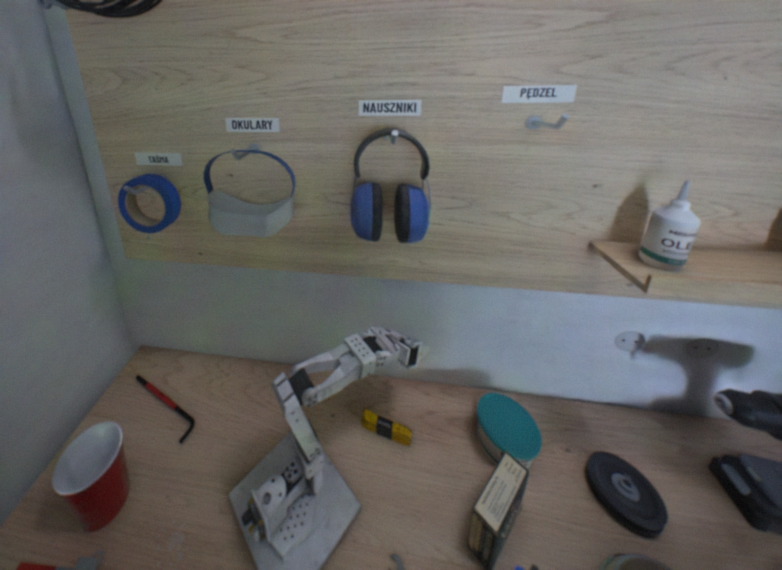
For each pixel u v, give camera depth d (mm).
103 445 513
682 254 407
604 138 446
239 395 649
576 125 447
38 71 549
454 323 618
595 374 602
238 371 700
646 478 484
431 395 638
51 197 575
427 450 548
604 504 469
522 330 598
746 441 547
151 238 631
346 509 472
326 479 507
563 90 436
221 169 559
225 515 477
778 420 416
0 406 496
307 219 562
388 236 546
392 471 522
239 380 680
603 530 450
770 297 373
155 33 503
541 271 521
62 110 594
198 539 453
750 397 437
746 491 457
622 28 404
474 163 485
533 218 497
